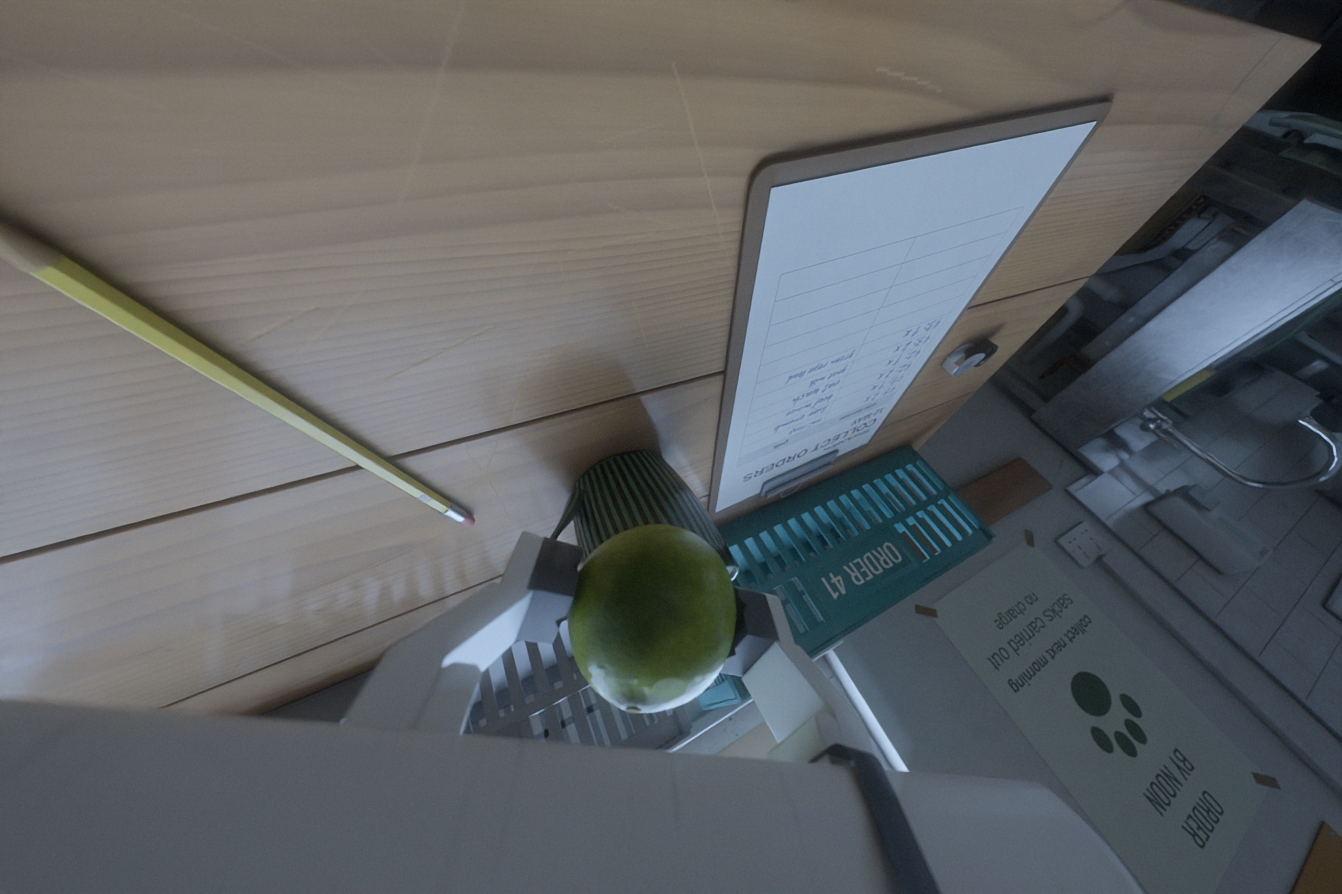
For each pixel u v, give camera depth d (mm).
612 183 125
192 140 82
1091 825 687
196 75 77
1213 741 797
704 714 675
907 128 160
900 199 184
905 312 267
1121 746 766
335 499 172
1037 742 749
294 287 109
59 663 172
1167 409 1391
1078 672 838
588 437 220
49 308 91
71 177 79
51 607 149
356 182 98
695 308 182
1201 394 1480
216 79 78
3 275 84
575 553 89
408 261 116
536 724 655
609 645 78
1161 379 996
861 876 54
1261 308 834
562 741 318
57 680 179
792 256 180
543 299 145
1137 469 1223
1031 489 1091
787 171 147
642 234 143
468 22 87
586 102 107
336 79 85
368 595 240
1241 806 737
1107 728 782
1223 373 1595
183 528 149
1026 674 819
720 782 56
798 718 91
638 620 78
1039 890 65
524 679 586
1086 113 198
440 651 59
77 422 110
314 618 233
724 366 227
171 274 96
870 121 150
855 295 226
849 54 128
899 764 711
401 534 210
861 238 192
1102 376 1094
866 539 471
